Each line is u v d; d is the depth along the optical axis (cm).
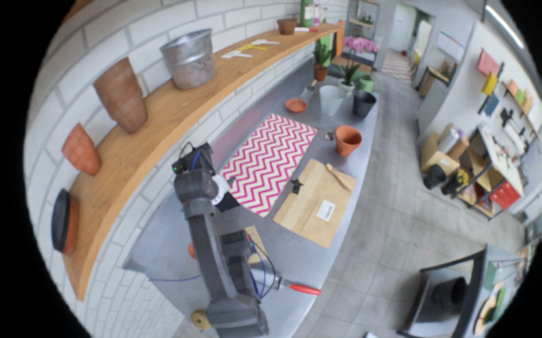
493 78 58.6
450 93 128.0
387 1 205.6
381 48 303.9
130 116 21.2
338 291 109.4
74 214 10.4
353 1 175.9
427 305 71.1
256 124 93.6
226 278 20.6
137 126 24.0
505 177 74.9
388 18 237.6
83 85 13.5
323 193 70.0
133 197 38.2
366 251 129.8
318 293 44.8
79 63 9.6
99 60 14.9
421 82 303.2
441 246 120.1
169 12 25.0
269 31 64.8
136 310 34.4
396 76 360.0
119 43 17.8
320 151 83.8
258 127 92.6
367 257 126.3
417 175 178.3
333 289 110.9
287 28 55.9
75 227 9.7
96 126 21.1
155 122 25.7
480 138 126.3
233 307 17.9
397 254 124.4
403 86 326.8
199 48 26.3
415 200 158.0
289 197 68.8
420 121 220.0
